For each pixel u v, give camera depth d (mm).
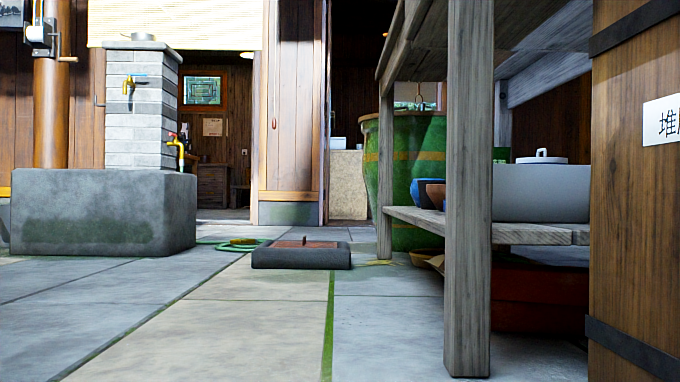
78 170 2153
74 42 4266
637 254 613
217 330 1034
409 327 1081
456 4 785
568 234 794
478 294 782
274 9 4287
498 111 2192
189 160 6798
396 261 2141
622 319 643
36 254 2142
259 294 1404
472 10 783
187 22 3003
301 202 4286
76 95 4266
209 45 3005
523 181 966
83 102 4266
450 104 812
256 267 1865
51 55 2890
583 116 4317
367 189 2564
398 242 2453
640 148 610
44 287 1460
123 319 1109
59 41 2836
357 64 8789
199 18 3004
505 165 964
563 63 1646
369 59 8792
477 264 782
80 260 2027
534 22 1092
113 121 2606
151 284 1527
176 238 2267
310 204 4287
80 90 4266
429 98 8789
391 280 1667
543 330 1041
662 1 569
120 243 2146
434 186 1525
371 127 2462
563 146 4314
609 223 677
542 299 1024
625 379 634
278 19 4288
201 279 1627
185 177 2387
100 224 2144
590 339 723
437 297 1402
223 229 3800
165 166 2683
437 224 974
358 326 1083
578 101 4317
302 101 4288
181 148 2699
